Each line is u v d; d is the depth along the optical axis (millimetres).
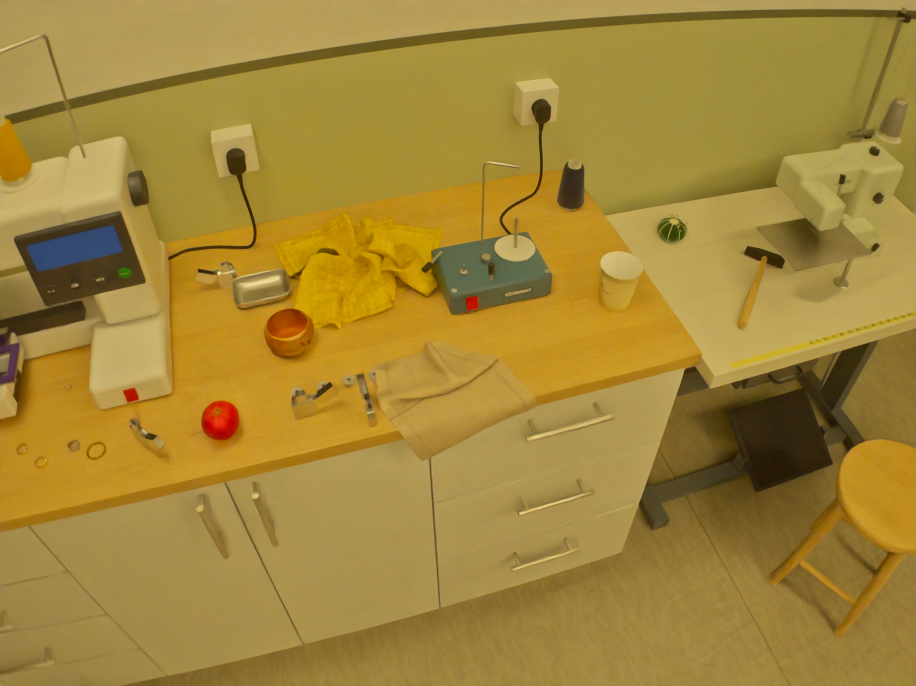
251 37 1250
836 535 2050
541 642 1831
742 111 1752
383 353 1293
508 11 1380
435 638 1832
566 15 1424
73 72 1169
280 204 1527
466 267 1371
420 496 1381
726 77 1660
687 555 2010
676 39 1543
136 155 1330
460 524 1508
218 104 1320
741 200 1888
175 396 1211
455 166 1607
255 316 1348
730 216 1837
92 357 1188
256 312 1355
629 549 2022
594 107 1610
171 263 1447
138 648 1483
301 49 1300
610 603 1909
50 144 1244
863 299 1638
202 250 1476
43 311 1220
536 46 1455
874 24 1669
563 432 1300
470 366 1261
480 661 1793
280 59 1300
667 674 1772
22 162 1044
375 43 1341
